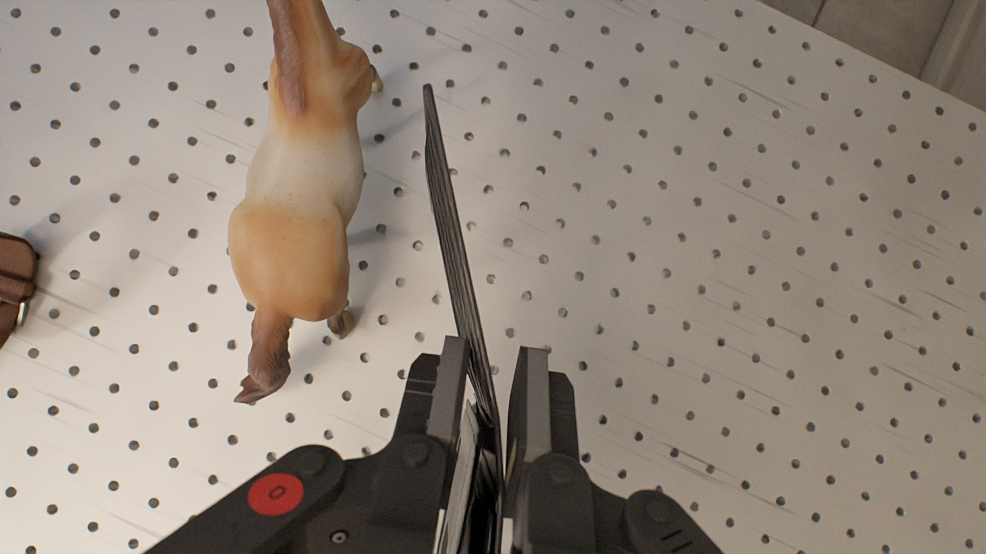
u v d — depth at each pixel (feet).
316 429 1.293
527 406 0.469
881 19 4.269
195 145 1.306
